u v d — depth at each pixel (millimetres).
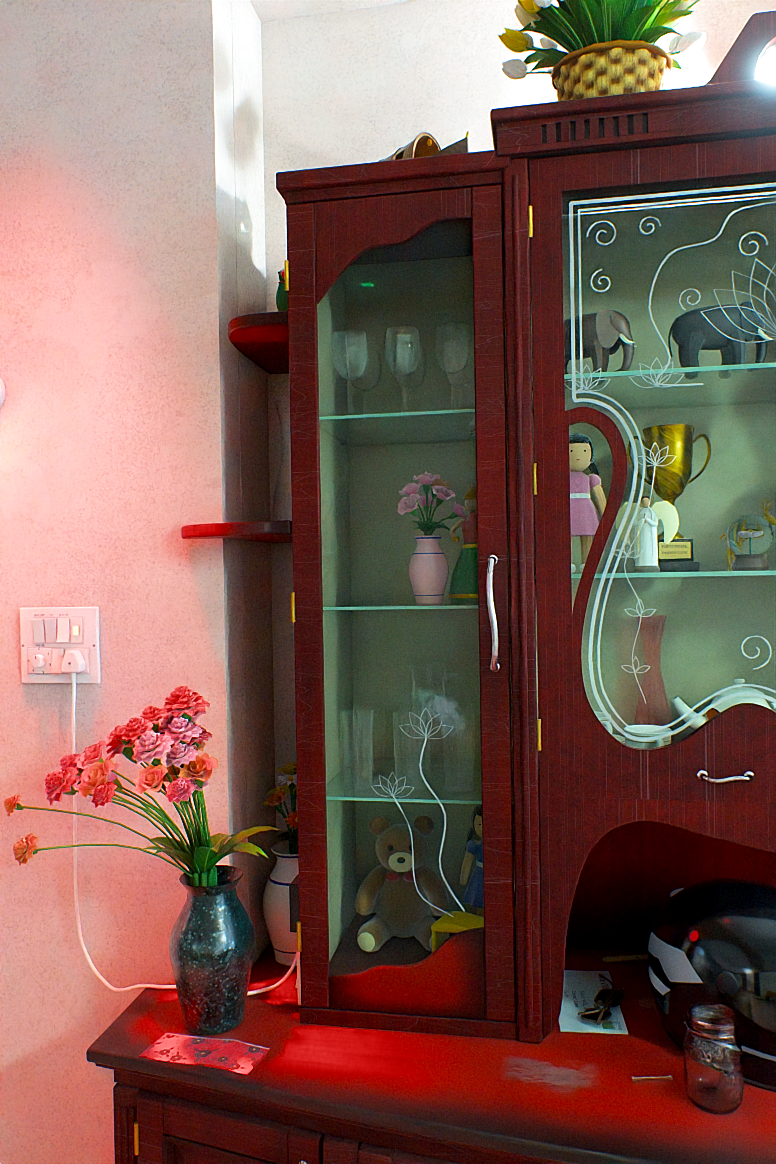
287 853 1733
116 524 1609
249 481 1718
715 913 1320
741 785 1324
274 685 1848
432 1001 1413
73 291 1618
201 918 1419
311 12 1807
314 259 1435
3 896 1659
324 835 1442
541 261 1368
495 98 1751
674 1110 1203
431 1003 1414
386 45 1790
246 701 1681
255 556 1747
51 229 1625
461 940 1404
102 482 1613
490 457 1386
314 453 1437
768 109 1287
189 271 1578
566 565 1367
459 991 1405
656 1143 1135
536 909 1375
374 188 1414
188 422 1582
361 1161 1238
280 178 1430
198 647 1583
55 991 1642
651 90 1357
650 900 1702
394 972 1424
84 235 1613
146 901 1607
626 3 1336
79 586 1623
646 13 1304
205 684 1582
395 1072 1307
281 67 1830
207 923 1415
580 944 1727
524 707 1369
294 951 1660
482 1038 1398
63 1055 1641
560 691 1371
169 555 1591
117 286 1603
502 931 1391
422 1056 1349
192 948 1402
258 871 1734
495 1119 1191
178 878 1595
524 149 1351
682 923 1346
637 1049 1358
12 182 1638
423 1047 1375
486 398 1386
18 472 1643
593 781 1363
